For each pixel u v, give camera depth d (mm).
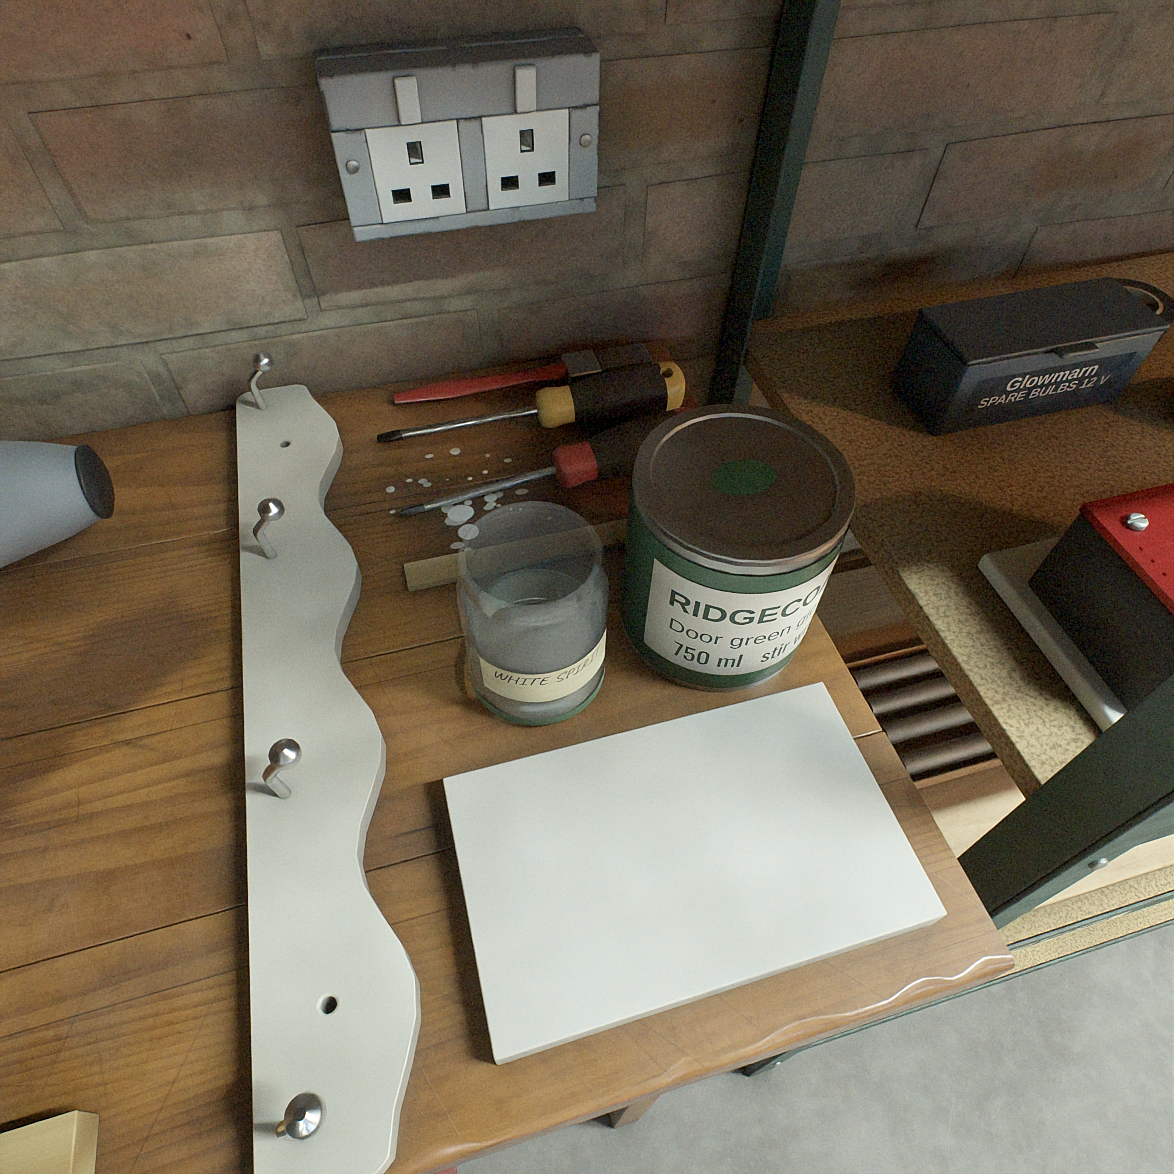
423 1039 324
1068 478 515
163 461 526
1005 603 452
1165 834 398
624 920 339
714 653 394
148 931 348
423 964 341
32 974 336
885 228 604
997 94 545
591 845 358
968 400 517
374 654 436
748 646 388
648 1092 316
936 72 520
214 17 396
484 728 410
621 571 475
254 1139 291
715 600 360
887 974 341
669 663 416
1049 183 614
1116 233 673
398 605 457
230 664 431
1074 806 361
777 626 380
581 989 322
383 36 420
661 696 423
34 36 381
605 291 579
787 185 537
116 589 461
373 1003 319
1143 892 707
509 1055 308
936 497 503
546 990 322
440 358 582
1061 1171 987
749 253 554
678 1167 982
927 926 354
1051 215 641
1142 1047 1071
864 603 881
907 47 502
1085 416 553
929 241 627
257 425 528
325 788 374
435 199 451
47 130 411
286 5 398
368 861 367
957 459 525
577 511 504
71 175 429
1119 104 579
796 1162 987
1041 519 493
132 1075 315
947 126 553
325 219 485
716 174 533
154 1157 299
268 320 523
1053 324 513
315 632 428
